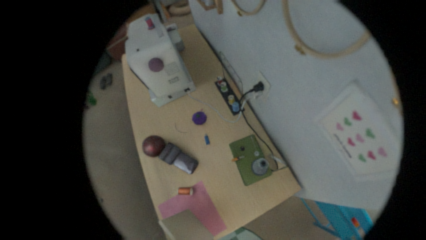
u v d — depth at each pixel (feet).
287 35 0.903
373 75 0.538
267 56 1.251
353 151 0.794
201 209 1.763
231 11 1.403
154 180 1.887
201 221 1.710
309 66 0.873
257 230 3.726
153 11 6.477
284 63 1.087
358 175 0.819
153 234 3.621
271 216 3.857
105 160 4.377
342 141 0.848
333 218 2.513
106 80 5.485
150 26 1.582
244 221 1.717
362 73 0.585
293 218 3.828
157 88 1.945
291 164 1.942
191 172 1.894
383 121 0.548
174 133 2.140
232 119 2.225
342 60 0.648
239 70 2.084
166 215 1.725
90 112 5.098
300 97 1.111
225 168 1.956
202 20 2.568
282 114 1.517
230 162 1.985
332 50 0.671
